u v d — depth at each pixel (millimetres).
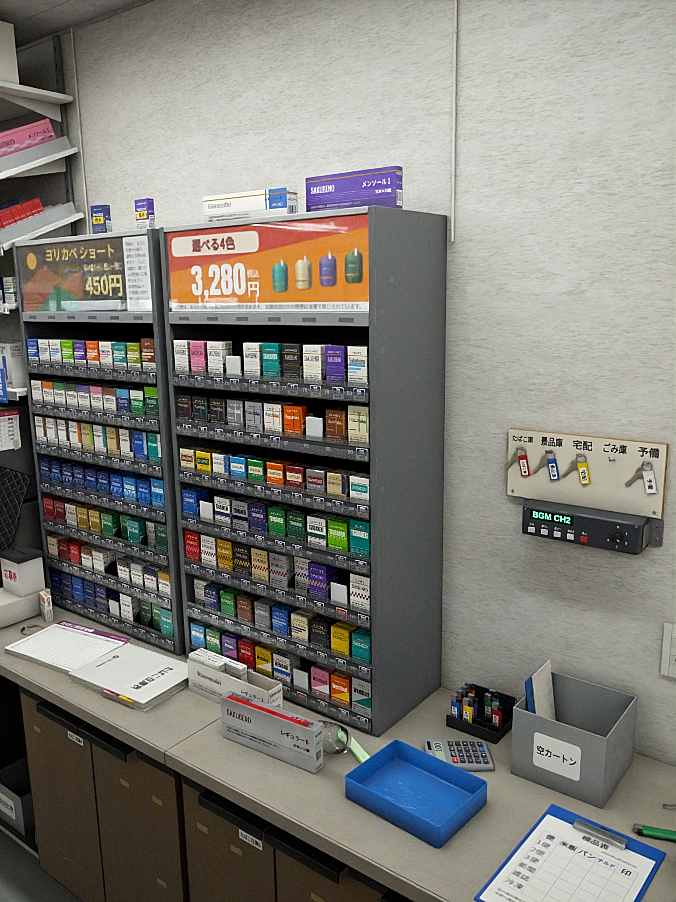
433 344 1798
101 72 2437
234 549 2006
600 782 1536
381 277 1599
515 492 1789
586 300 1620
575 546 1734
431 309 1773
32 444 2634
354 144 1905
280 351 1795
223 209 1925
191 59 2190
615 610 1702
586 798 1561
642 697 1699
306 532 1846
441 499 1916
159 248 2008
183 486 2106
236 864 1731
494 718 1798
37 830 2327
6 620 2447
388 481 1712
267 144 2074
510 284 1718
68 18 2402
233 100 2121
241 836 1700
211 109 2177
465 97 1705
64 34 2513
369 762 1646
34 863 2497
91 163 2547
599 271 1593
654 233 1514
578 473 1686
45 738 2189
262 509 1915
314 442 1764
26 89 2390
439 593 1966
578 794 1571
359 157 1903
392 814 1507
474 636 1945
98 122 2489
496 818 1524
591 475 1669
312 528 1821
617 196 1545
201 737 1821
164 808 1872
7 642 2344
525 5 1590
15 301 2467
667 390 1552
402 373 1706
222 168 2191
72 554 2500
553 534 1686
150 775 1885
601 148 1547
